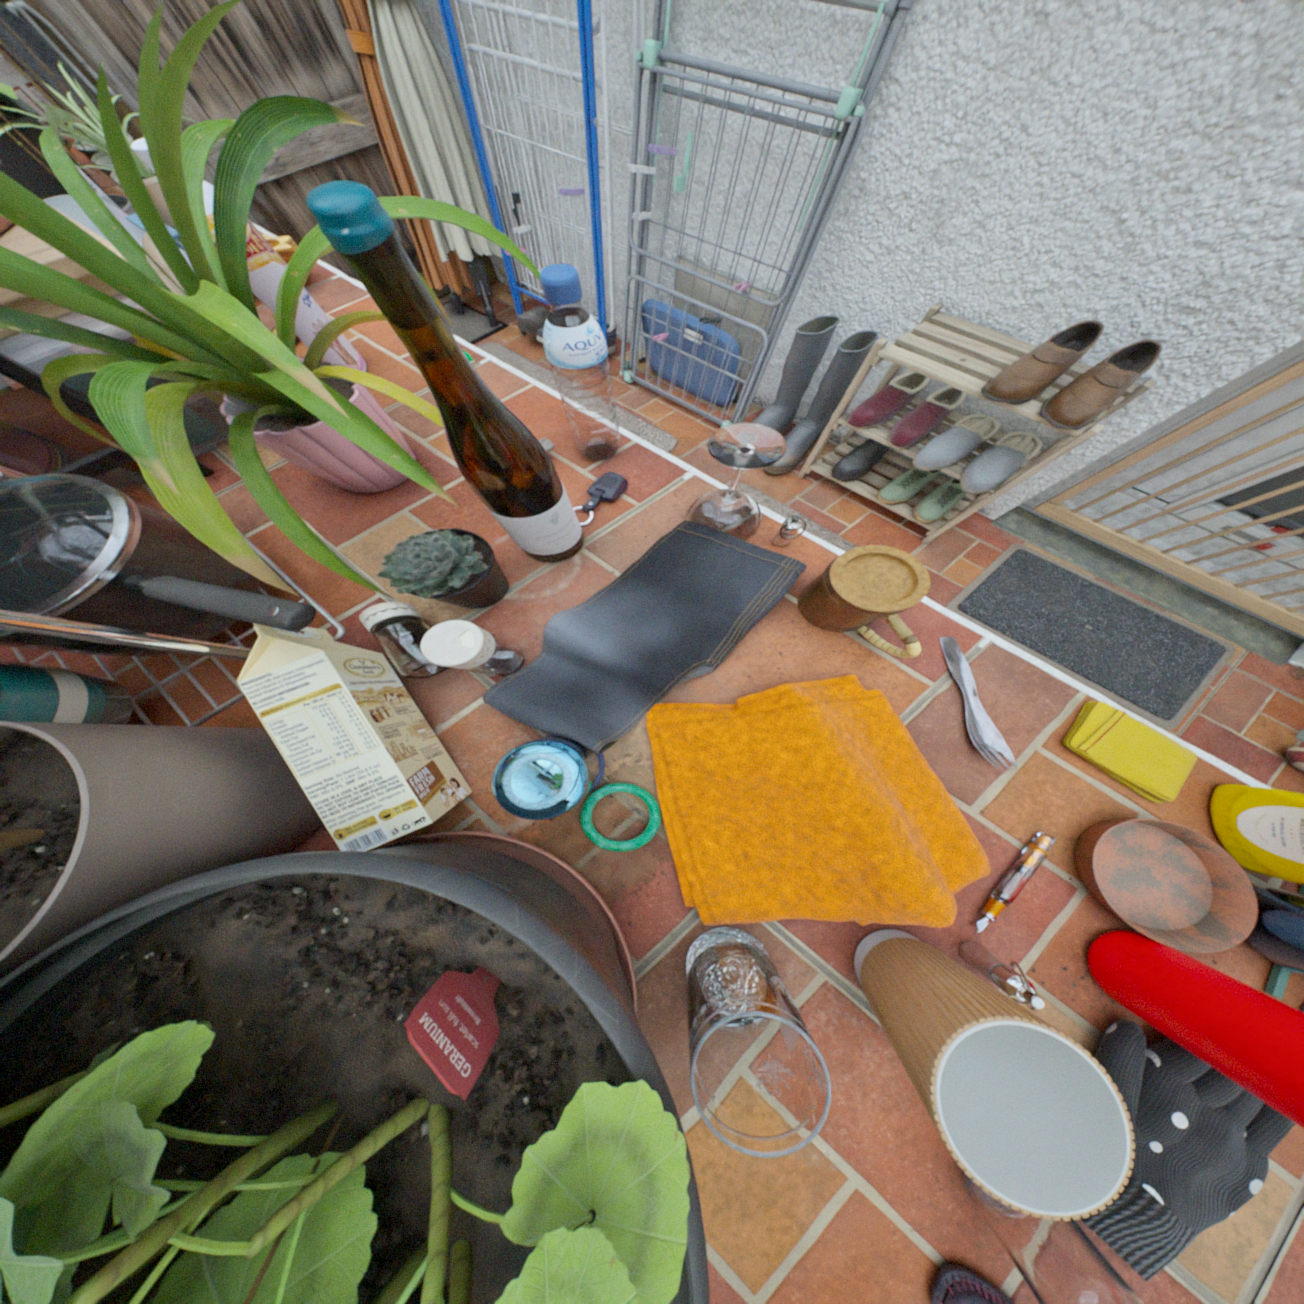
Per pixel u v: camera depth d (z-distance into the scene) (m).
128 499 0.300
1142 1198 0.236
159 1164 0.171
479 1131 0.171
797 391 1.098
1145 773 0.328
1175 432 0.788
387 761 0.284
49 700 0.291
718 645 0.380
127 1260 0.097
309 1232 0.138
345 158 1.195
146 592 0.277
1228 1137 0.243
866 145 0.713
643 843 0.324
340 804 0.278
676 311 1.129
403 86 0.963
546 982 0.188
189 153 0.302
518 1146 0.168
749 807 0.318
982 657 0.384
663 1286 0.118
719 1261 0.248
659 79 0.768
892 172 0.721
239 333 0.184
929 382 0.964
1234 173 0.529
